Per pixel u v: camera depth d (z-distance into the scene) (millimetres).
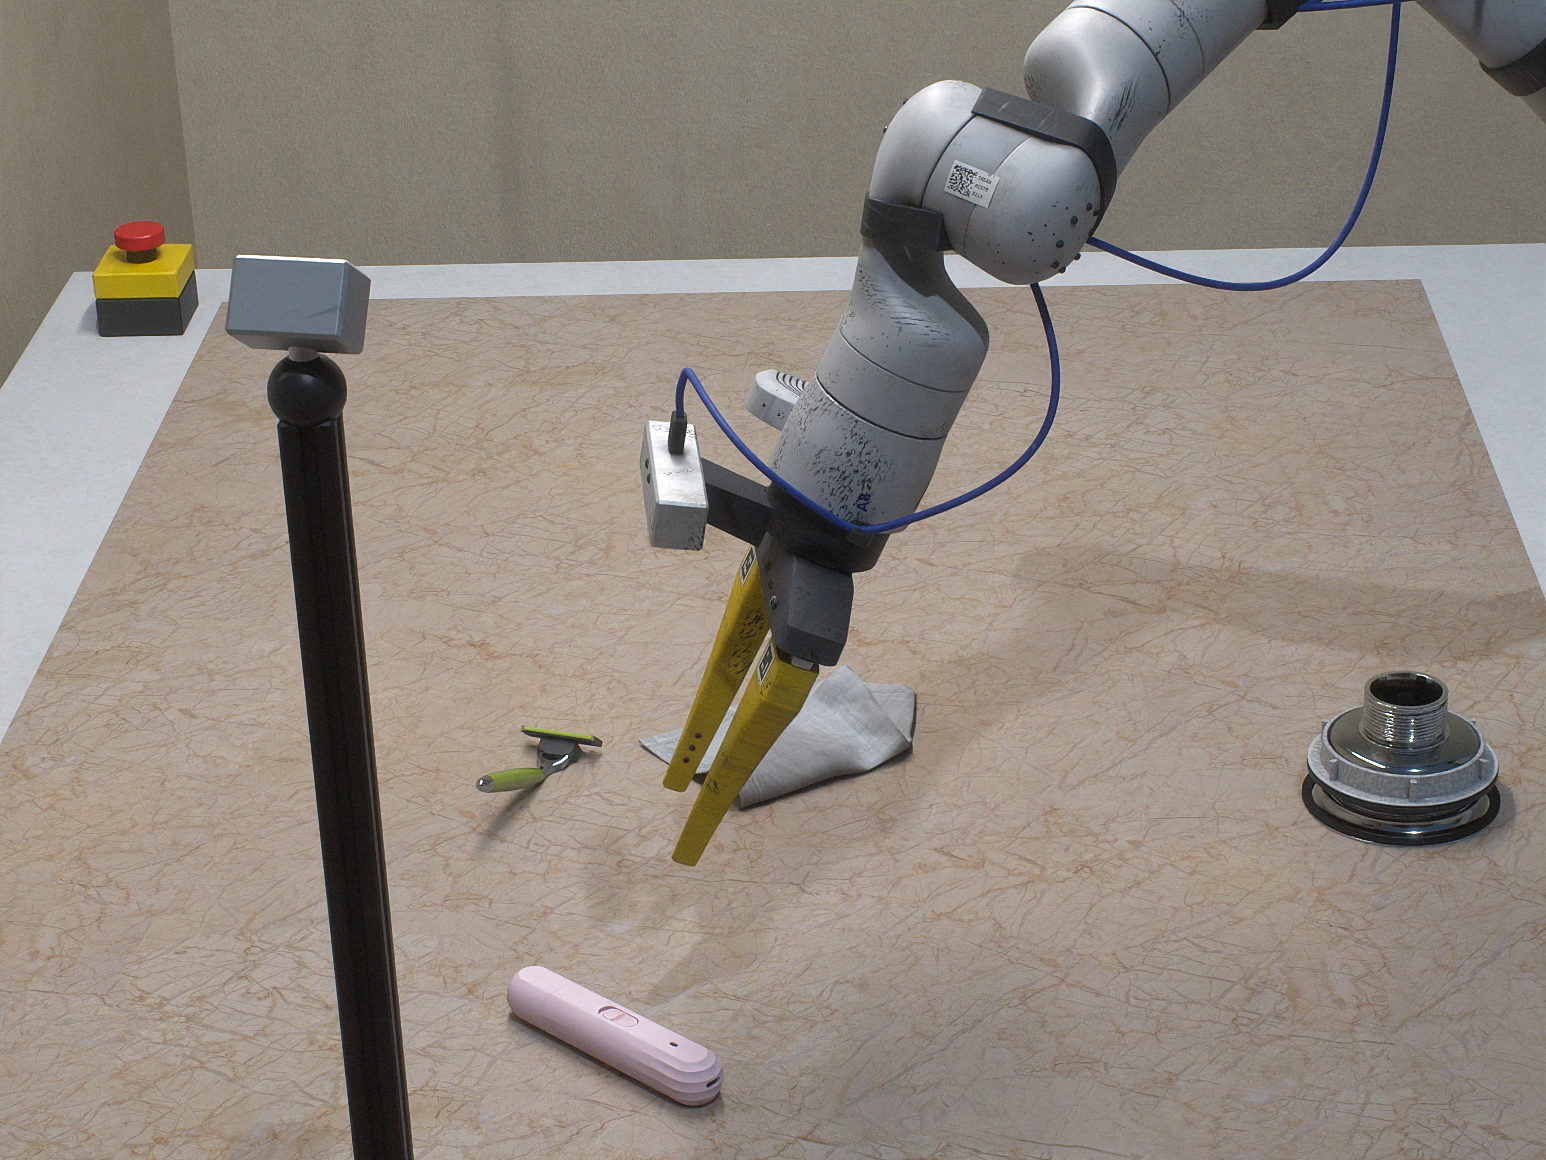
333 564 1196
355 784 1234
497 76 3367
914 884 1905
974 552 2295
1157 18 1580
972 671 2137
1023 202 1525
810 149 3376
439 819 1989
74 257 3035
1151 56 1575
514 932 1873
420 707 2118
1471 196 3347
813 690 2085
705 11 3322
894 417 1581
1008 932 1855
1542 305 2673
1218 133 3338
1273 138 3336
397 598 2261
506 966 1841
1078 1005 1788
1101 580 2249
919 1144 1679
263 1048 1776
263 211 3447
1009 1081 1726
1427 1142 1667
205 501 2414
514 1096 1729
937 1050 1754
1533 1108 1690
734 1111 1710
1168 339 2632
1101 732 2059
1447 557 2264
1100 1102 1707
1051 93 1591
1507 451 2420
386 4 3343
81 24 3056
